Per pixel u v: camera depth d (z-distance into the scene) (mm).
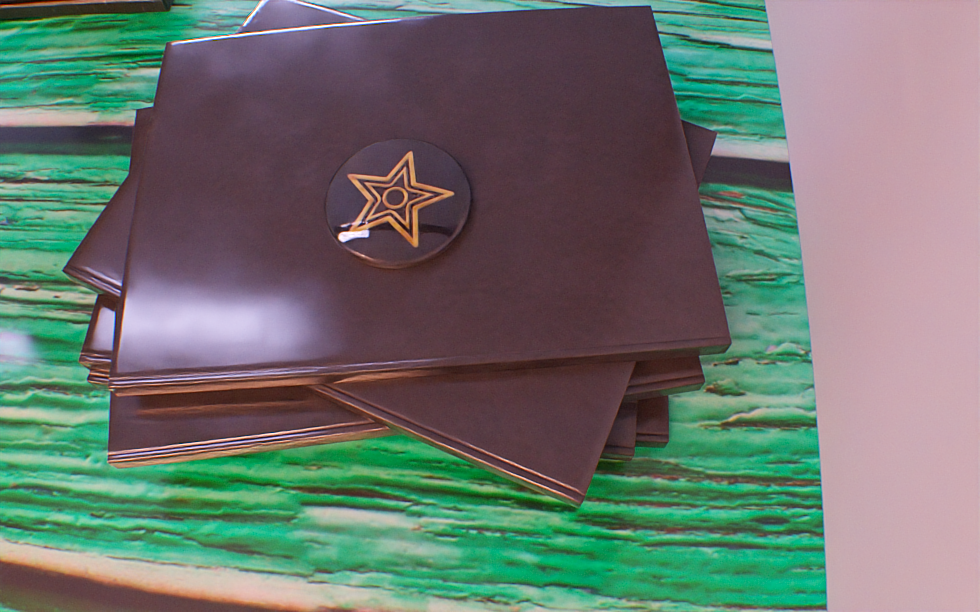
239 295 286
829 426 305
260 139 317
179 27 421
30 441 316
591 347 277
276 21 359
